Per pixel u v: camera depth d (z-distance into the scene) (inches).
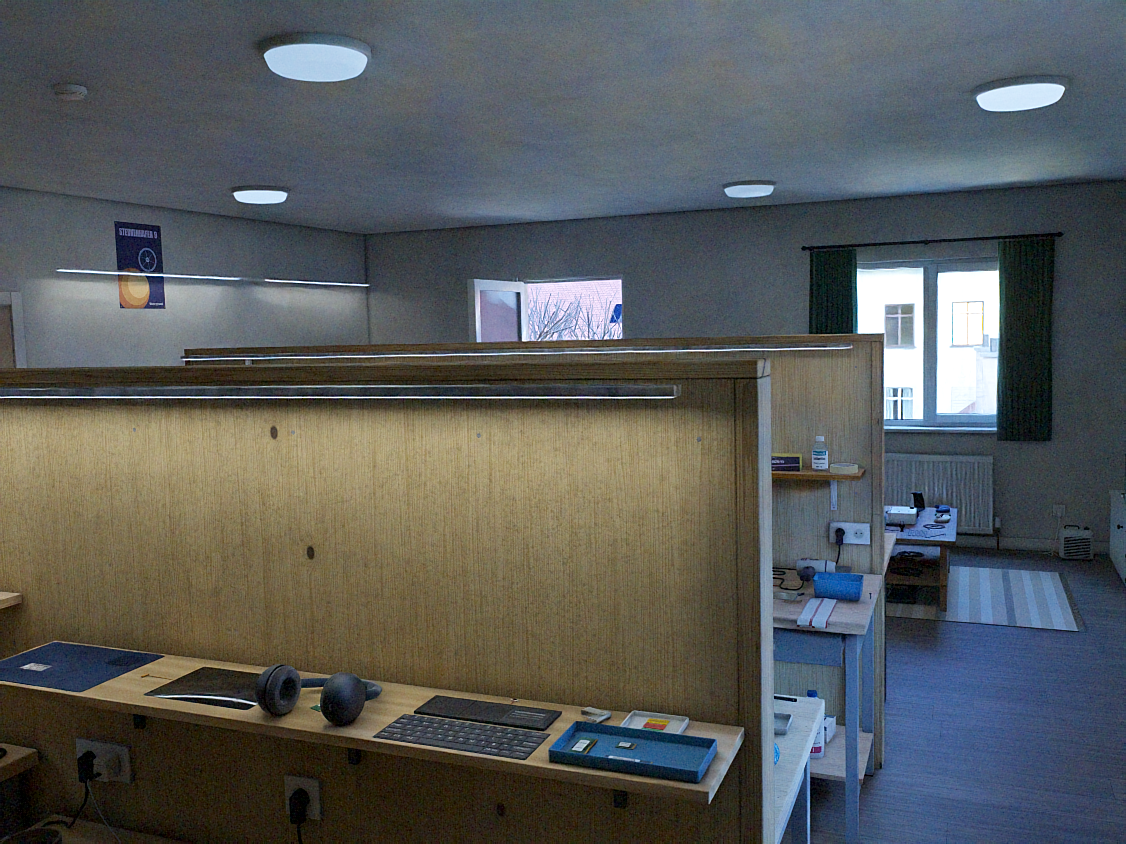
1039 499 298.55
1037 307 290.63
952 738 168.47
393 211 308.96
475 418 70.61
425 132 186.84
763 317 324.48
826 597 141.69
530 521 69.73
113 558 84.88
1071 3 119.75
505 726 66.36
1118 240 284.62
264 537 78.62
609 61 140.17
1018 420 295.86
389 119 174.46
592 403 67.17
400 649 74.77
